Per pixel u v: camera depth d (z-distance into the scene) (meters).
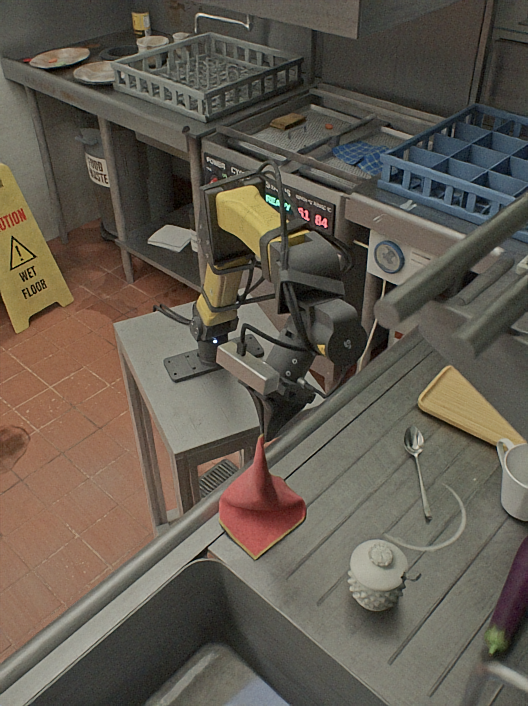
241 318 1.510
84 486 2.213
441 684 0.866
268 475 0.993
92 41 3.018
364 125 2.393
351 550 1.018
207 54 2.782
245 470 1.119
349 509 1.075
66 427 2.415
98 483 2.222
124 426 2.415
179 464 1.233
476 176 1.821
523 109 2.122
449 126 2.037
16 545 2.047
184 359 1.391
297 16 1.696
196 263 2.781
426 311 0.464
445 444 1.175
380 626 0.927
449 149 1.973
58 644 0.909
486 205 1.818
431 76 2.231
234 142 2.319
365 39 2.335
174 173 3.594
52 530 2.085
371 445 1.175
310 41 2.450
